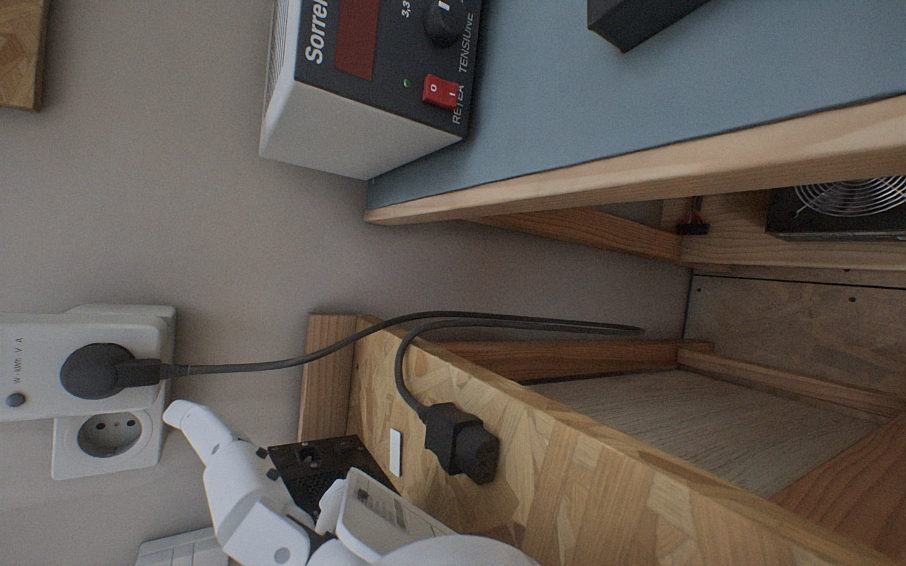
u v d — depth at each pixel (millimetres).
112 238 314
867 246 475
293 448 344
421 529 139
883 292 609
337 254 418
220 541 99
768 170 117
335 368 401
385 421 327
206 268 352
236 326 371
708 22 125
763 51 111
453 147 260
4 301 284
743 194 591
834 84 98
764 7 112
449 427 204
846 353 640
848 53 96
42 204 290
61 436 276
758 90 112
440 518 243
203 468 368
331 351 309
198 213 344
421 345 295
